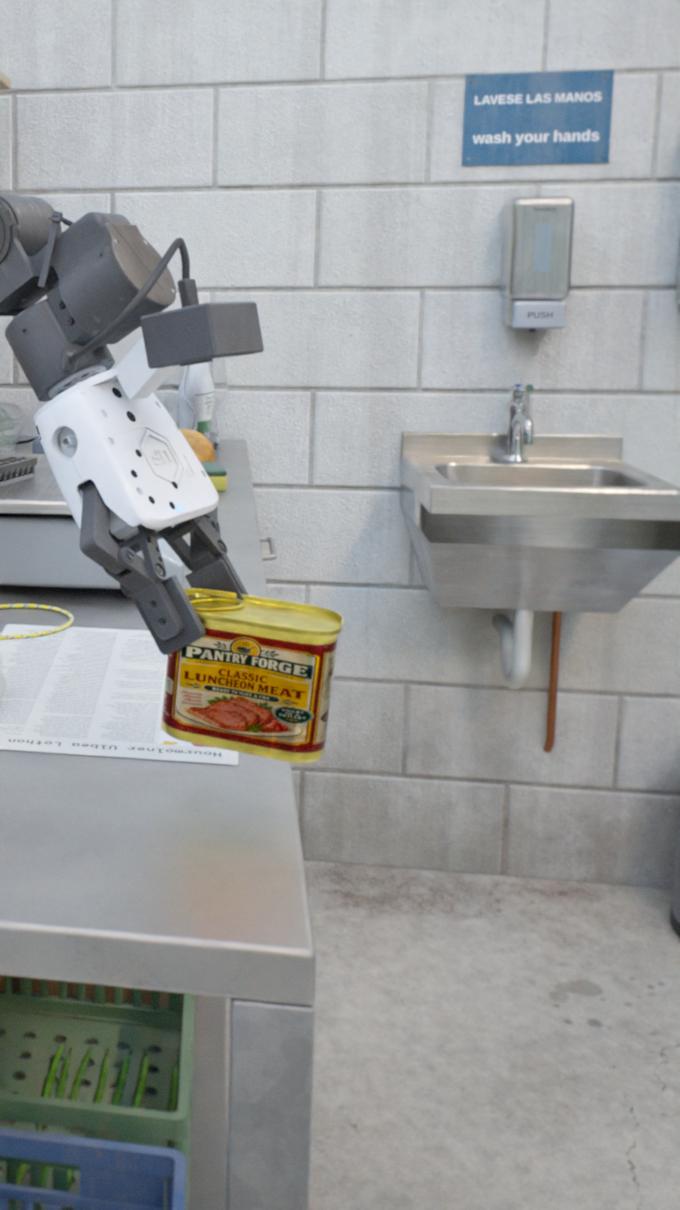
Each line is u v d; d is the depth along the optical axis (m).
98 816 0.730
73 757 0.820
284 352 2.381
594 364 2.279
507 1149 1.677
